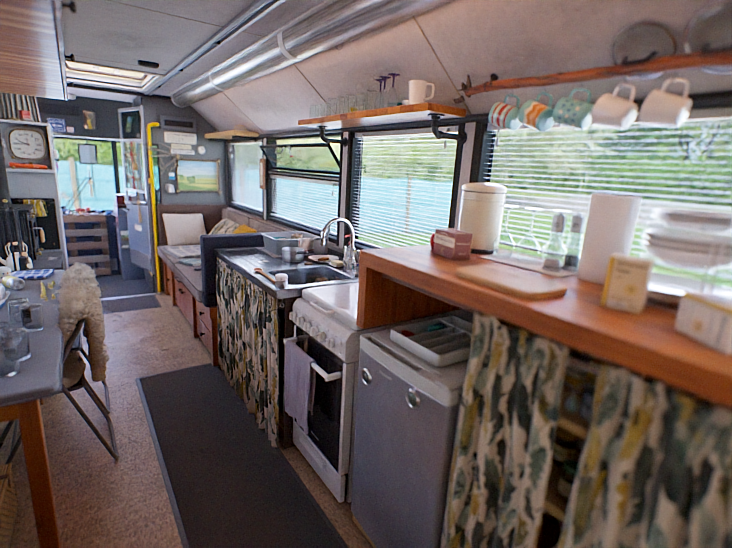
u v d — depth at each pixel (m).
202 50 2.375
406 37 1.653
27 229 3.152
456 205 1.934
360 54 1.924
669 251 1.025
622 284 0.992
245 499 1.888
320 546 1.676
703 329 0.821
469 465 1.222
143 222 4.609
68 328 1.781
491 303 1.082
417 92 1.740
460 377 1.274
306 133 3.069
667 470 0.768
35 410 1.388
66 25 2.088
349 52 1.962
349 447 1.798
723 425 0.700
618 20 1.121
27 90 2.569
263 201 3.926
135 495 1.883
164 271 4.558
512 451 1.070
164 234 4.497
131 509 1.807
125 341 3.434
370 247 2.648
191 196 4.653
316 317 1.859
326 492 1.963
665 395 0.780
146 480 1.973
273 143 3.743
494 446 1.128
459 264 1.414
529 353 1.005
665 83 1.079
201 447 2.209
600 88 1.327
